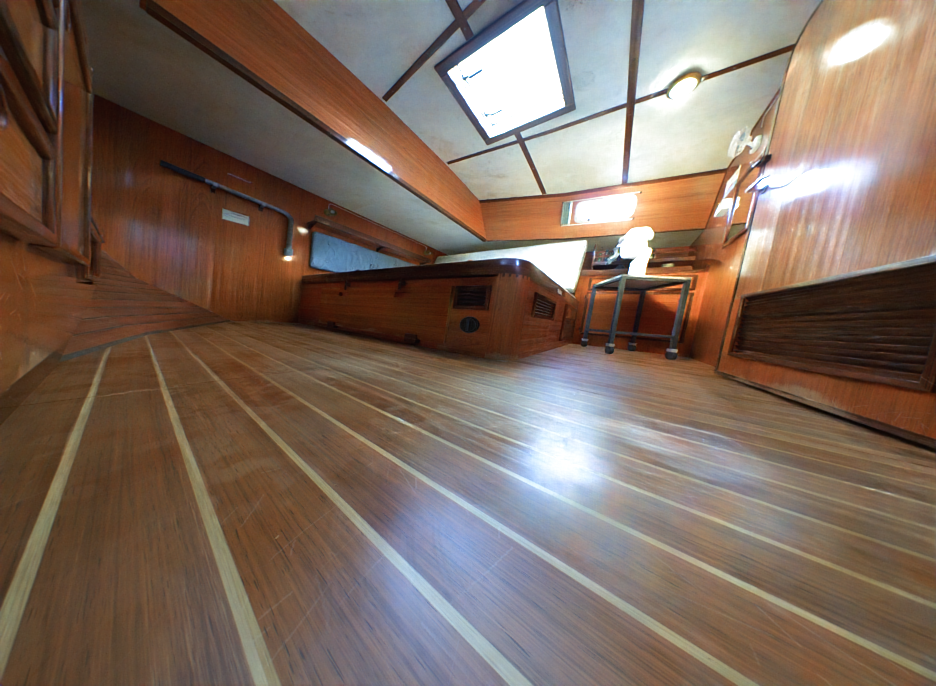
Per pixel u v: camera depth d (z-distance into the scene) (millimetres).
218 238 1462
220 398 345
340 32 1038
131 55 880
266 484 190
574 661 104
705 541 170
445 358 830
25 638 97
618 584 137
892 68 510
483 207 2398
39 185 251
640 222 2029
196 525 151
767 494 229
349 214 2104
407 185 1608
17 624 101
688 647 111
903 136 468
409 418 331
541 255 2214
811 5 855
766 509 208
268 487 187
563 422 361
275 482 193
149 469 195
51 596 111
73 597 111
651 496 213
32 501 158
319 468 214
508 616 118
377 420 317
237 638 102
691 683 100
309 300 1787
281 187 1676
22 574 118
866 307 480
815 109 694
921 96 451
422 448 259
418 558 142
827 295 560
